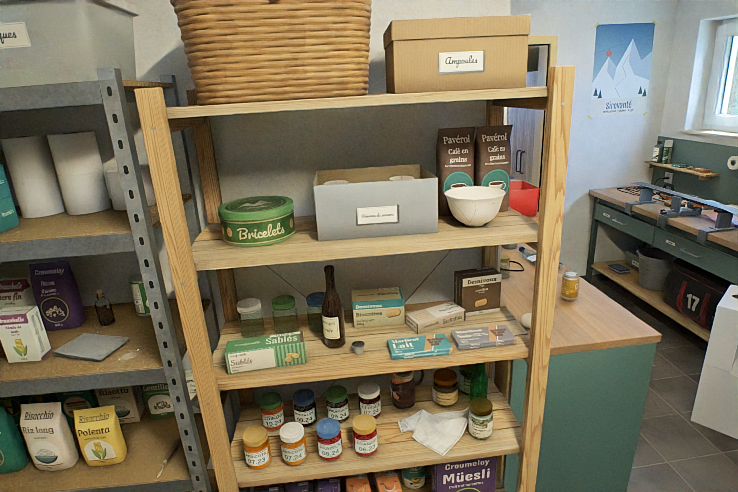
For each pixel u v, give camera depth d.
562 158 0.977
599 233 3.983
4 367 1.064
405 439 1.328
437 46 0.959
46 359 1.092
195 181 1.320
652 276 3.392
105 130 1.248
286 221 1.109
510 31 0.950
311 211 1.385
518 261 2.309
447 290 1.522
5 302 1.210
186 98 1.244
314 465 1.251
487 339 1.197
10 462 1.173
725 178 3.107
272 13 0.879
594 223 3.847
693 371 2.786
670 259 3.471
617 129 3.692
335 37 0.917
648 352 1.601
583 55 3.471
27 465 1.208
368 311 1.313
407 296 1.513
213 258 1.017
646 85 3.598
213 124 1.274
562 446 1.701
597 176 3.807
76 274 1.370
